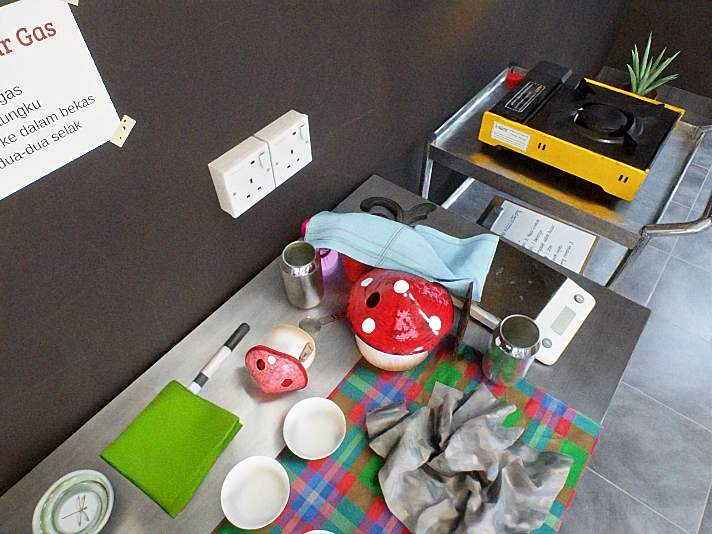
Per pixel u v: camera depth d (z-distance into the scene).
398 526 0.607
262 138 0.699
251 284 0.856
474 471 0.624
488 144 1.094
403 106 1.036
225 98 0.630
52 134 0.475
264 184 0.728
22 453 0.641
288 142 0.726
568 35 1.827
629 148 0.935
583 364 0.753
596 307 0.823
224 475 0.648
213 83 0.603
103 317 0.641
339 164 0.938
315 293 0.791
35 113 0.453
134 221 0.607
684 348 1.677
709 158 2.355
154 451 0.658
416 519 0.594
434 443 0.652
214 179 0.677
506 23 1.278
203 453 0.650
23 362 0.574
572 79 1.103
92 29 0.459
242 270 0.846
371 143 1.000
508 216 1.378
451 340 0.780
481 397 0.655
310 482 0.641
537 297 0.795
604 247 1.306
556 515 0.614
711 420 1.511
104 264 0.601
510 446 0.666
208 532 0.604
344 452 0.666
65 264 0.557
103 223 0.571
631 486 1.387
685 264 1.922
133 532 0.604
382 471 0.614
